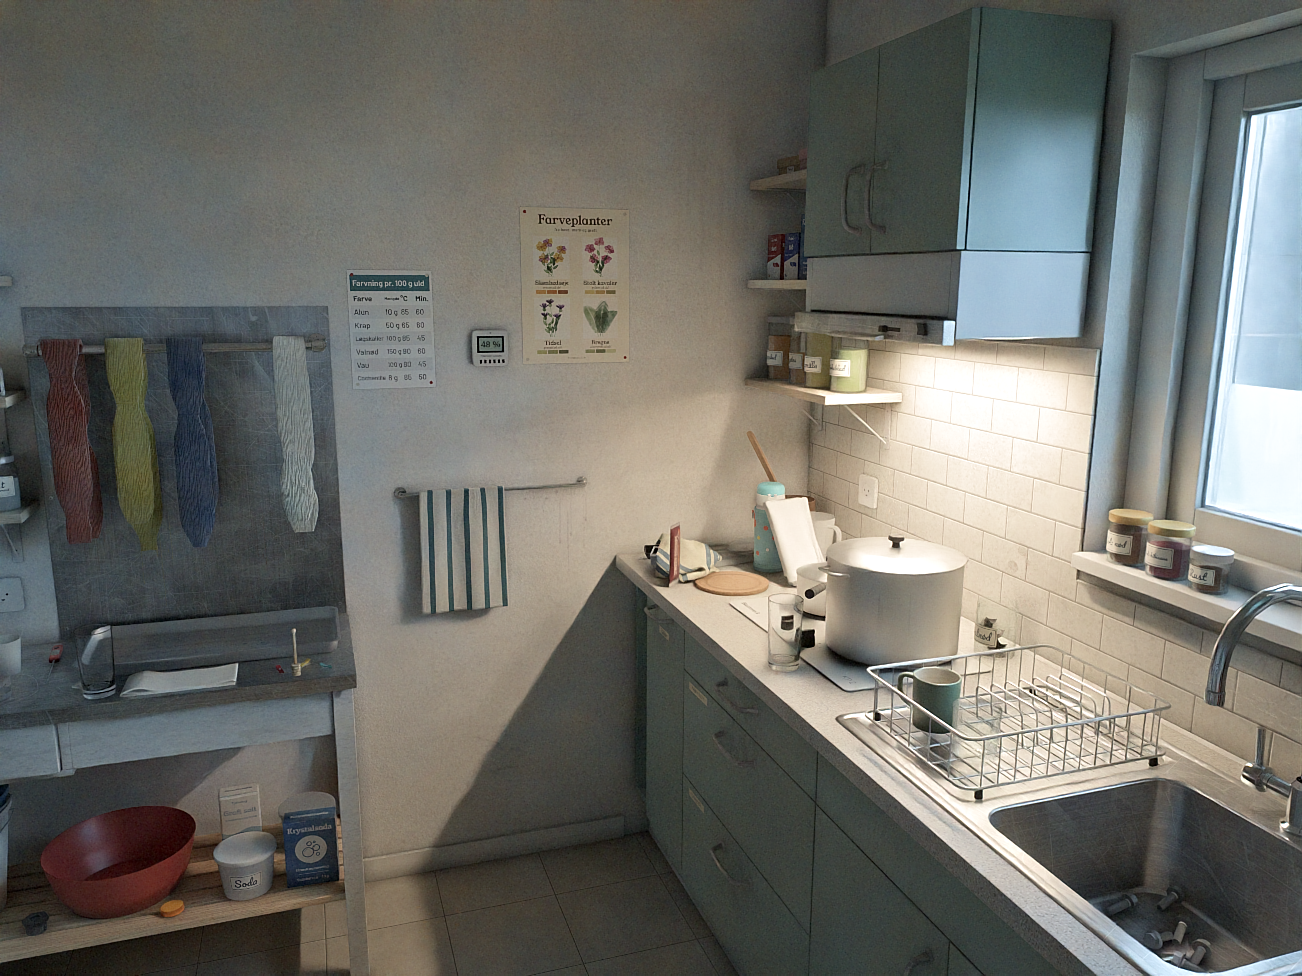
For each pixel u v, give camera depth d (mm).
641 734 3019
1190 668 1741
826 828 1839
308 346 2370
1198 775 1601
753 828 2164
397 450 2643
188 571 2532
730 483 2975
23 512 2258
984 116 1766
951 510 2370
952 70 1780
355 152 2469
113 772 2571
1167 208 1840
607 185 2685
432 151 2526
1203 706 1720
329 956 2529
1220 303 1787
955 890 1464
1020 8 2053
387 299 2558
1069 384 1976
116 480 2282
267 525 2572
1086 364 1929
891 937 1644
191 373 2287
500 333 2651
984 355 2219
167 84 2312
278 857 2541
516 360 2698
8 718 2053
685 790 2570
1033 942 1243
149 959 2515
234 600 2582
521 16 2531
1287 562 1690
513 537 2792
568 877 2869
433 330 2610
